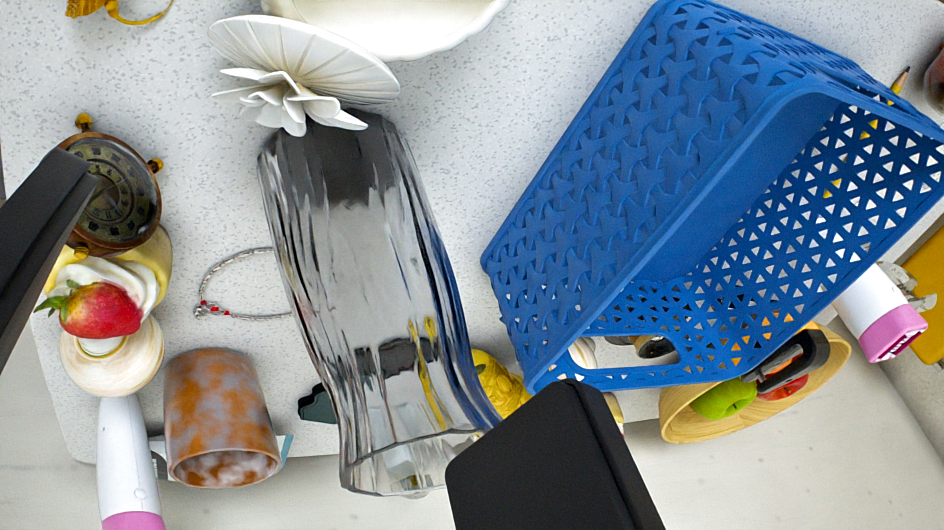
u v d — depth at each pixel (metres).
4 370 0.638
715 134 0.305
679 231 0.523
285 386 0.560
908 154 0.405
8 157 0.301
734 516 0.825
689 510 0.812
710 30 0.313
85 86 0.287
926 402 1.089
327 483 0.693
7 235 0.055
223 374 0.470
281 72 0.247
